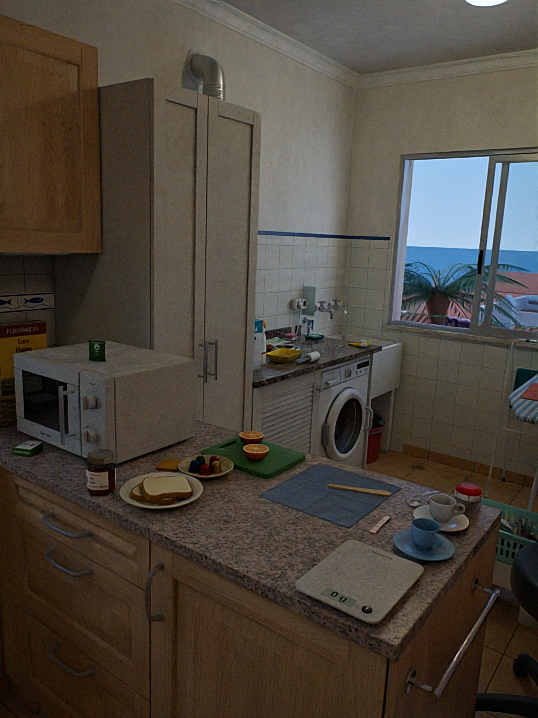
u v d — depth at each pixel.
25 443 1.644
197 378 2.293
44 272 2.351
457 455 4.039
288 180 3.621
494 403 3.834
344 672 1.013
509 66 3.483
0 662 1.808
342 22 3.064
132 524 1.279
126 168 2.031
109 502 1.357
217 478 1.516
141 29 2.561
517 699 1.812
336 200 4.124
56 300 2.399
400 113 3.941
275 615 1.083
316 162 3.844
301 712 1.080
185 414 1.739
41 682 1.697
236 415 2.551
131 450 1.584
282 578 1.081
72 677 1.572
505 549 2.414
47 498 1.515
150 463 1.598
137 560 1.330
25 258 2.275
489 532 1.320
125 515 1.298
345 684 1.008
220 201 2.255
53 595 1.570
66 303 2.360
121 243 2.103
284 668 1.090
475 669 1.439
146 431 1.619
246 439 1.682
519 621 2.397
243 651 1.151
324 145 3.890
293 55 3.441
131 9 2.503
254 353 2.782
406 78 3.865
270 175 3.466
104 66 2.439
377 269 4.203
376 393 3.880
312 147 3.779
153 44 2.626
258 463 1.589
